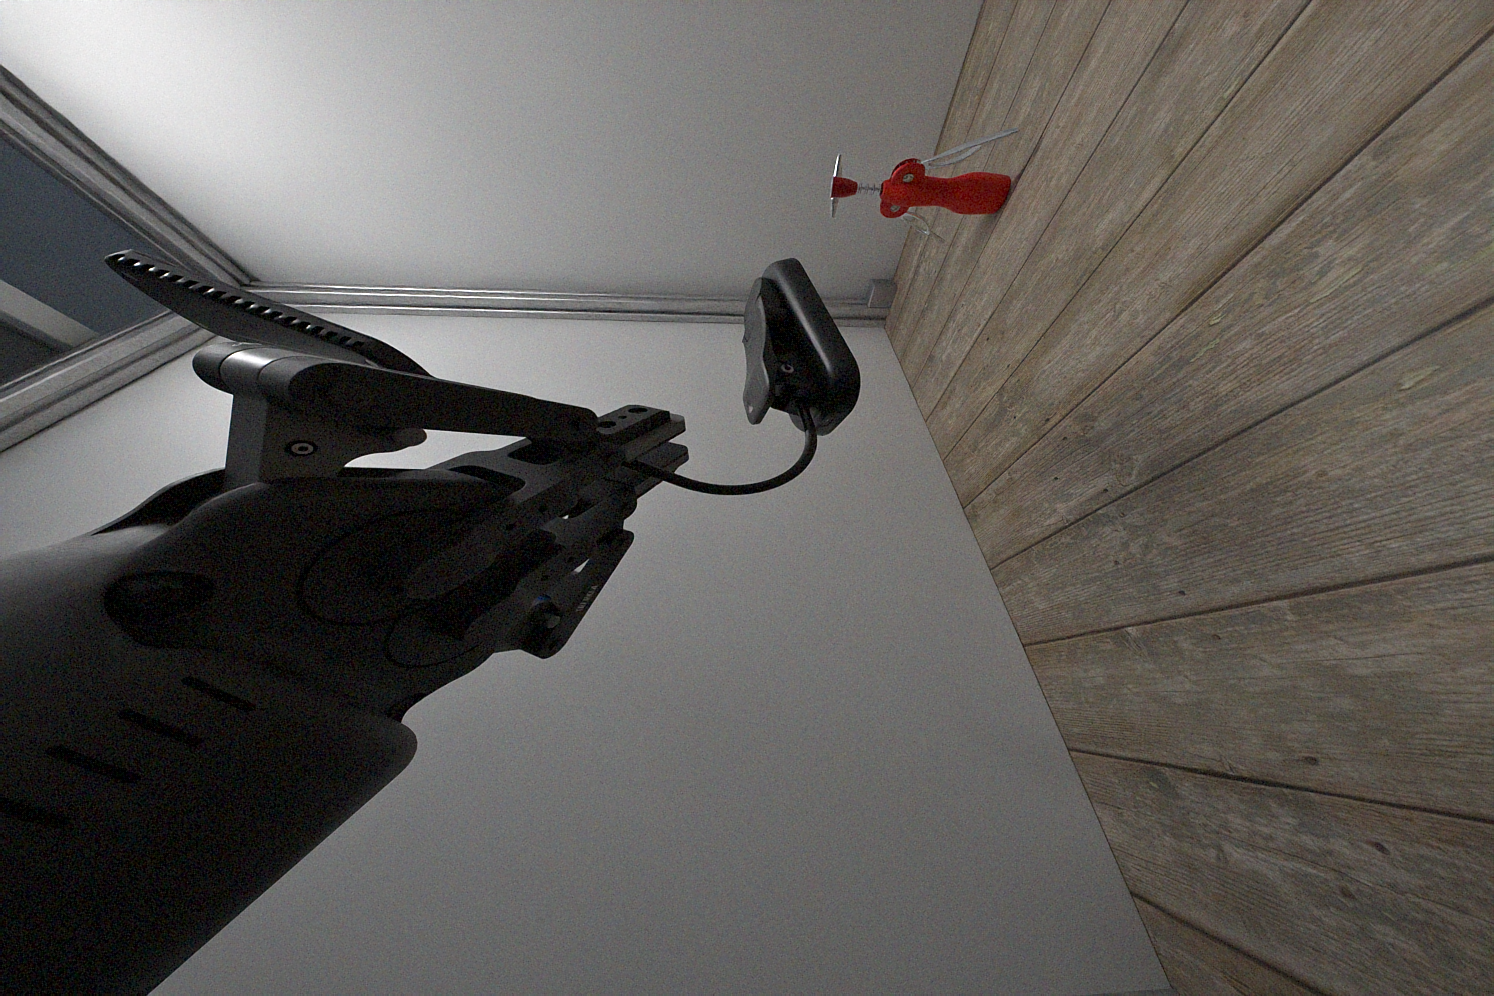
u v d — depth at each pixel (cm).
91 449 41.0
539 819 23.4
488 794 24.0
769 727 27.1
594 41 39.2
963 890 22.2
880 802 24.6
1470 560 11.8
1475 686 11.7
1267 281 16.5
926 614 33.0
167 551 5.5
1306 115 15.4
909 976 20.0
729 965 20.0
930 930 21.1
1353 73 14.2
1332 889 14.6
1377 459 13.6
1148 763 21.5
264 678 5.5
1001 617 33.1
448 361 54.5
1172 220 20.3
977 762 26.2
